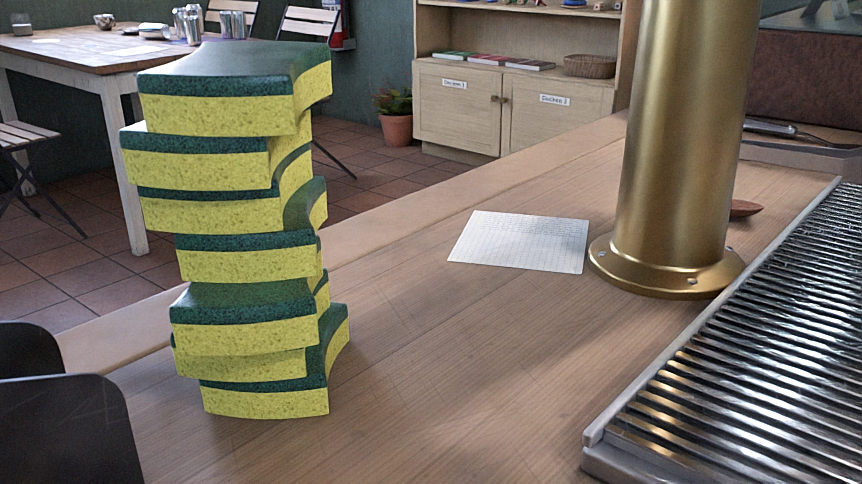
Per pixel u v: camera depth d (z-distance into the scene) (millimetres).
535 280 533
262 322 338
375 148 4102
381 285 527
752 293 467
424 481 339
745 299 459
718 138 475
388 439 367
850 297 461
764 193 706
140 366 431
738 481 305
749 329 426
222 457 356
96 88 2541
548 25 3496
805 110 946
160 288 2502
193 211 341
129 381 416
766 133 903
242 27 2918
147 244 2762
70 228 3018
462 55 3675
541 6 3291
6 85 3188
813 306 445
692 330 418
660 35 463
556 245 591
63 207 3250
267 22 4336
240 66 318
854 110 908
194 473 345
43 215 3159
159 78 304
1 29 3243
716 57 452
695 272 511
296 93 333
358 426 377
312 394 379
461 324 474
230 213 341
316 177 420
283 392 375
